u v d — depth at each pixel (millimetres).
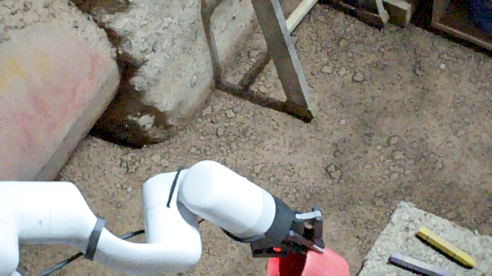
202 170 1546
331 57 3429
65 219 1521
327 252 1773
